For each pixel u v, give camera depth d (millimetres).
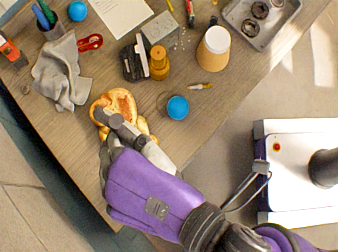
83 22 967
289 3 990
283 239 500
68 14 973
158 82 928
